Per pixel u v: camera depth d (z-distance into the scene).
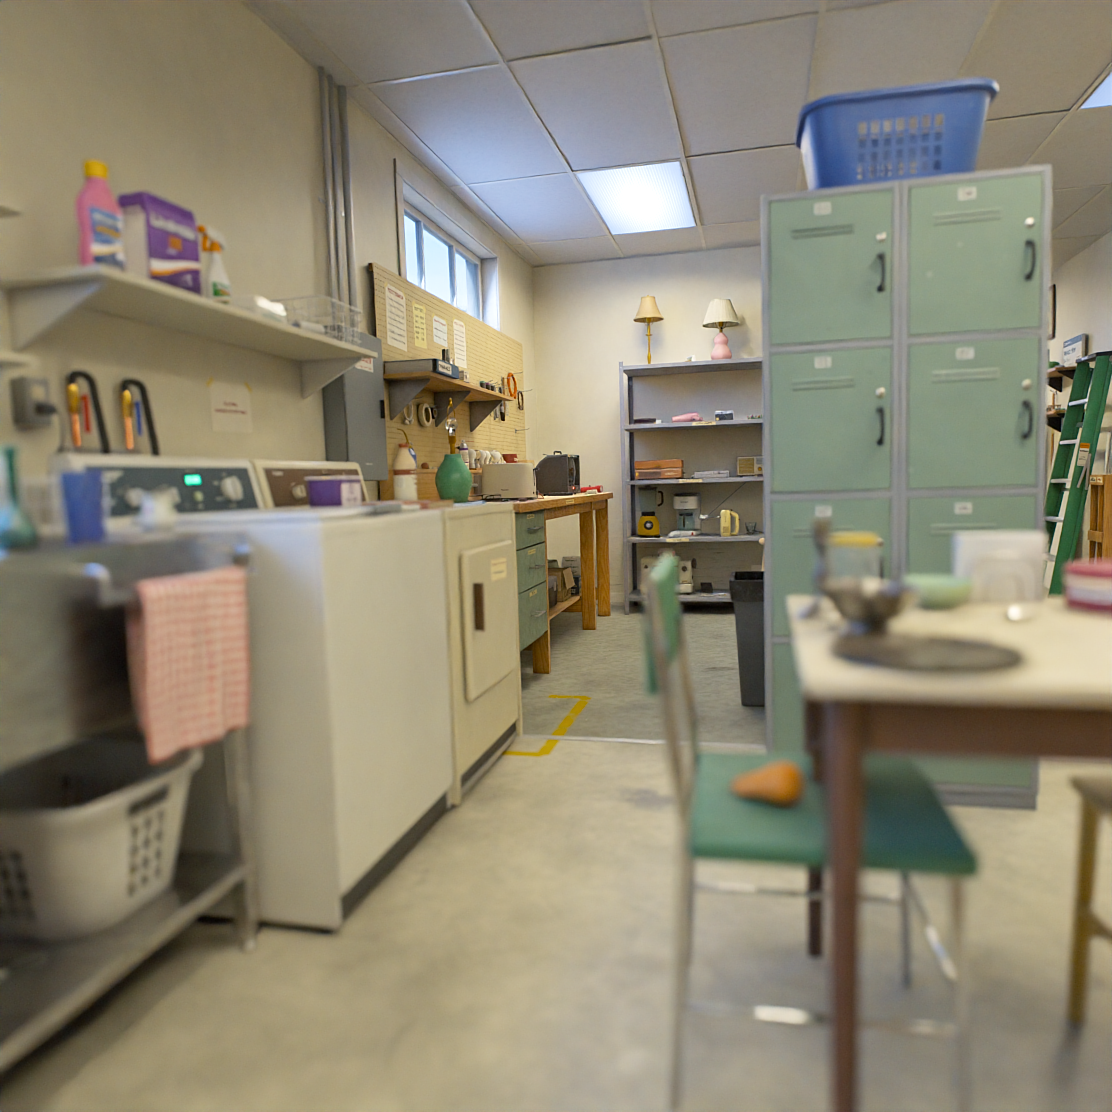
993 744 1.017
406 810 2.131
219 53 2.696
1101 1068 1.355
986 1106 1.282
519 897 1.973
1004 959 1.664
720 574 6.298
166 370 2.440
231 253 2.748
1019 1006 1.517
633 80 3.467
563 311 6.392
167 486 2.134
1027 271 2.245
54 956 1.423
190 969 1.718
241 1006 1.589
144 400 2.273
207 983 1.667
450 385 4.069
